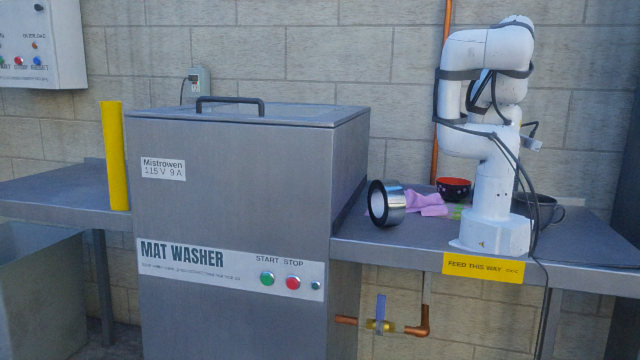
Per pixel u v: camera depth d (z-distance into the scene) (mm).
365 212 1230
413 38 1518
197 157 1005
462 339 1725
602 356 1602
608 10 1356
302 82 1654
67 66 1778
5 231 1952
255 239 1015
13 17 1711
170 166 1028
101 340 2014
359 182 1354
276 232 997
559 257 948
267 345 1075
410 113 1578
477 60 866
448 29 1449
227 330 1095
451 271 913
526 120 1486
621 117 1413
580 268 847
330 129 910
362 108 1338
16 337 1621
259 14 1636
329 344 1076
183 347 1144
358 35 1563
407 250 927
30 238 1965
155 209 1067
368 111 1422
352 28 1562
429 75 1532
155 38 1766
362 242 950
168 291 1115
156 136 1020
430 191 1465
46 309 1742
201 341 1124
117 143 1135
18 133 2055
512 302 1641
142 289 1135
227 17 1670
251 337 1081
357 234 1055
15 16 1707
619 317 1446
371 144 1640
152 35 1767
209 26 1697
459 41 870
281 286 1026
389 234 1061
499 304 1655
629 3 1338
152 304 1138
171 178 1035
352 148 1167
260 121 946
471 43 858
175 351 1154
